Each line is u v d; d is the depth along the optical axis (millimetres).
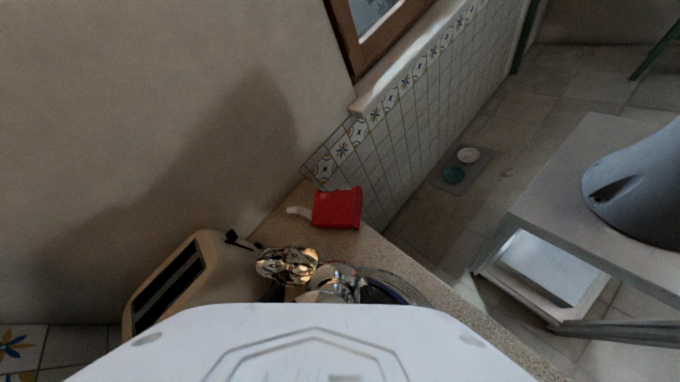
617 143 493
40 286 397
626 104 1248
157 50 358
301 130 626
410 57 701
